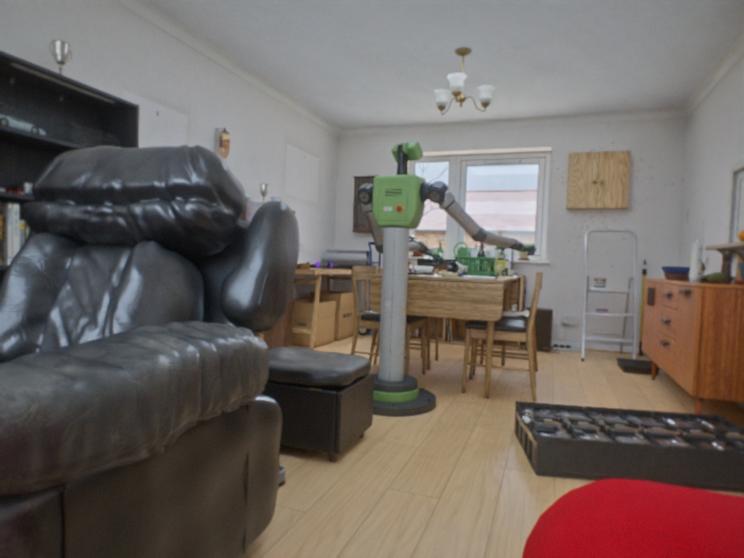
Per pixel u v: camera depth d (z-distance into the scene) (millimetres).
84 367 773
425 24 3222
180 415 895
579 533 389
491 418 2674
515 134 5256
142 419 809
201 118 3675
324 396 1989
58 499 731
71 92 2550
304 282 4504
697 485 1888
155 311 1251
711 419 2338
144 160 1391
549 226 5163
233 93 4020
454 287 3016
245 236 1445
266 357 1239
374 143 5809
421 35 3380
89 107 2776
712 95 3967
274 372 2054
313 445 2012
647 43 3376
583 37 3322
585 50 3518
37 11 2493
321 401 1994
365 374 2212
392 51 3653
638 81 4057
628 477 1915
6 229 2190
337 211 5997
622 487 422
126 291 1231
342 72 4097
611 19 3070
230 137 4011
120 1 2946
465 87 4339
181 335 1008
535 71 3928
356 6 3026
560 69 3871
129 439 783
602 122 4962
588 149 5014
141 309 1233
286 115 4817
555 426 2113
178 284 1304
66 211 1392
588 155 4924
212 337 1053
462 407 2860
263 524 1364
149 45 3179
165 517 957
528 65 3816
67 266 1429
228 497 1188
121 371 792
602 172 4884
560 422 2204
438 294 3052
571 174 4983
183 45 3464
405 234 2814
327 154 5719
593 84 4159
